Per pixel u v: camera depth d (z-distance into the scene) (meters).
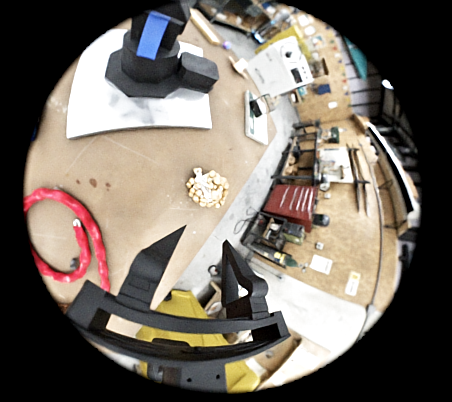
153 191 0.223
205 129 0.288
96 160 0.135
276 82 1.173
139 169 0.198
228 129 0.341
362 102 1.460
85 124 0.097
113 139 0.151
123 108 0.139
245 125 0.389
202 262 1.277
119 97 0.126
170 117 0.208
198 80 0.202
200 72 0.178
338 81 1.561
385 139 0.999
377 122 1.265
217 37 0.232
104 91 0.101
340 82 1.539
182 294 1.008
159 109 0.188
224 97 0.313
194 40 0.186
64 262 0.079
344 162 1.530
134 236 0.199
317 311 0.677
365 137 1.478
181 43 0.157
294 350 0.413
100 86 0.091
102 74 0.082
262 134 0.436
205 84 0.222
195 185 0.244
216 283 1.488
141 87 0.143
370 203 0.945
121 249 0.178
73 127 0.081
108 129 0.132
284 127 2.589
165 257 0.063
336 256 0.980
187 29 0.152
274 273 1.404
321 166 1.902
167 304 0.742
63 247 0.084
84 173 0.121
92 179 0.134
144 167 0.204
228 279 0.098
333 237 1.168
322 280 0.913
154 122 0.188
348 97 1.706
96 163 0.136
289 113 2.953
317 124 2.634
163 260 0.057
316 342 0.392
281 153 2.461
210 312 1.132
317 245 1.244
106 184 0.155
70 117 0.071
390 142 0.872
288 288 1.122
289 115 2.941
